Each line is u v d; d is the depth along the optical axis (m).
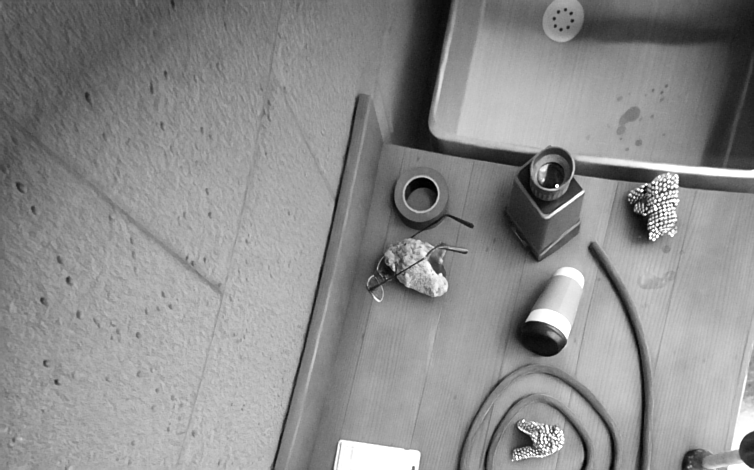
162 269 0.358
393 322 0.663
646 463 0.607
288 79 0.478
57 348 0.295
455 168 0.680
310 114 0.526
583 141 0.827
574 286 0.597
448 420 0.642
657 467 0.616
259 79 0.434
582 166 0.678
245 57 0.413
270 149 0.462
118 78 0.308
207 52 0.373
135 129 0.322
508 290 0.656
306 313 0.595
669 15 0.837
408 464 0.636
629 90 0.830
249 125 0.429
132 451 0.364
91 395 0.322
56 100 0.277
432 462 0.638
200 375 0.421
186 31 0.353
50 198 0.279
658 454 0.618
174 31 0.343
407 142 0.873
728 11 0.830
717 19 0.830
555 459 0.626
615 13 0.845
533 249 0.643
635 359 0.633
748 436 0.480
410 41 0.798
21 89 0.262
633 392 0.629
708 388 0.623
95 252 0.307
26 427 0.288
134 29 0.315
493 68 0.852
